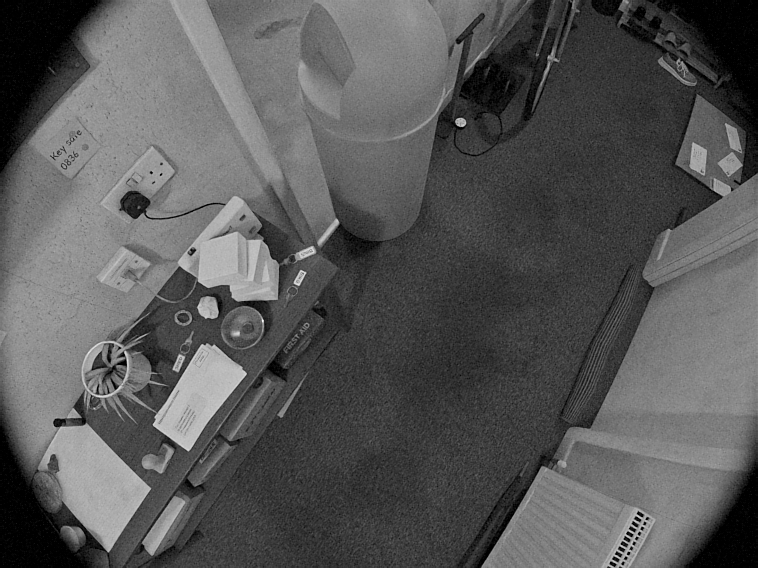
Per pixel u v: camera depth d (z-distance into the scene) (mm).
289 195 1139
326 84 1016
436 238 1769
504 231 1778
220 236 775
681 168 1890
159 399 792
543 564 961
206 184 817
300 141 1934
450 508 1433
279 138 1941
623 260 1734
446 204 1821
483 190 1843
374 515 1427
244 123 790
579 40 2175
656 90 2064
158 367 813
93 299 699
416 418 1535
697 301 1285
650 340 1463
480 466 1478
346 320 1446
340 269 1726
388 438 1513
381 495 1449
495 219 1797
